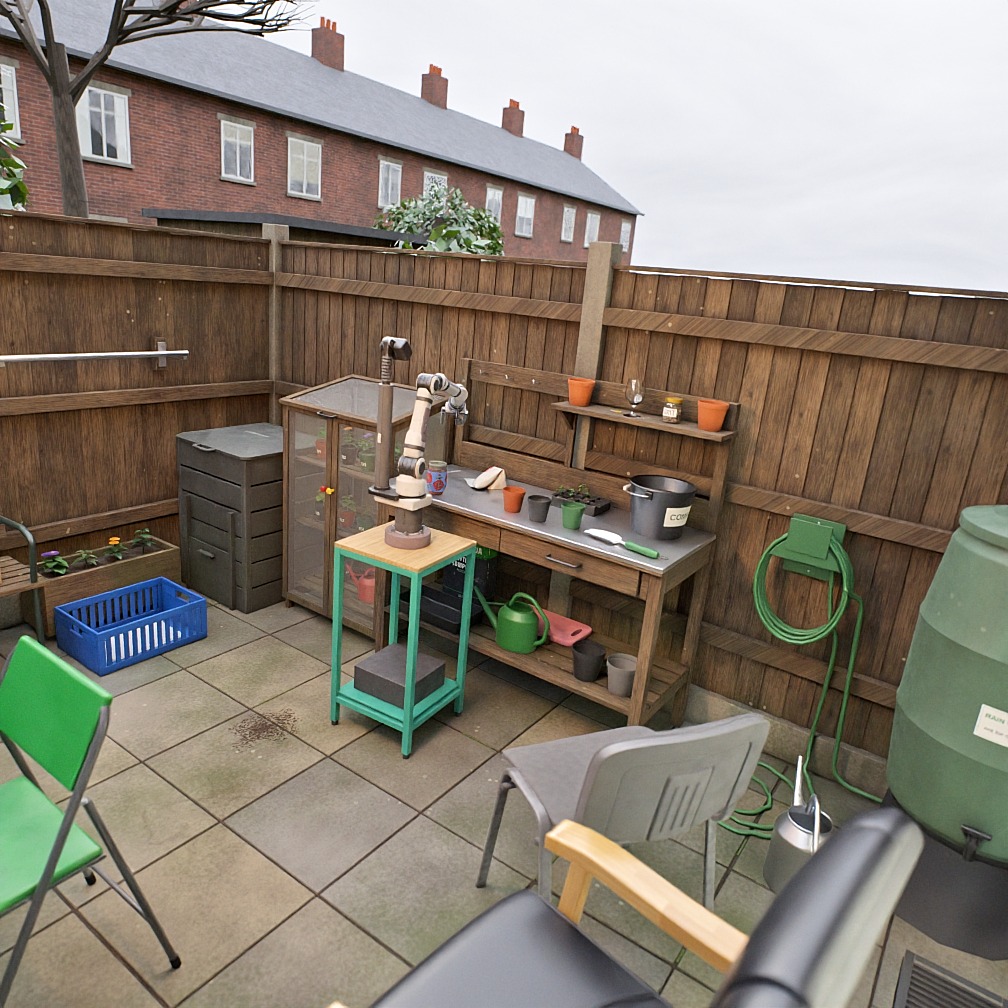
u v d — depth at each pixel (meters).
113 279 3.448
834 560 2.534
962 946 2.124
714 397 2.860
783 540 2.676
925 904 2.171
